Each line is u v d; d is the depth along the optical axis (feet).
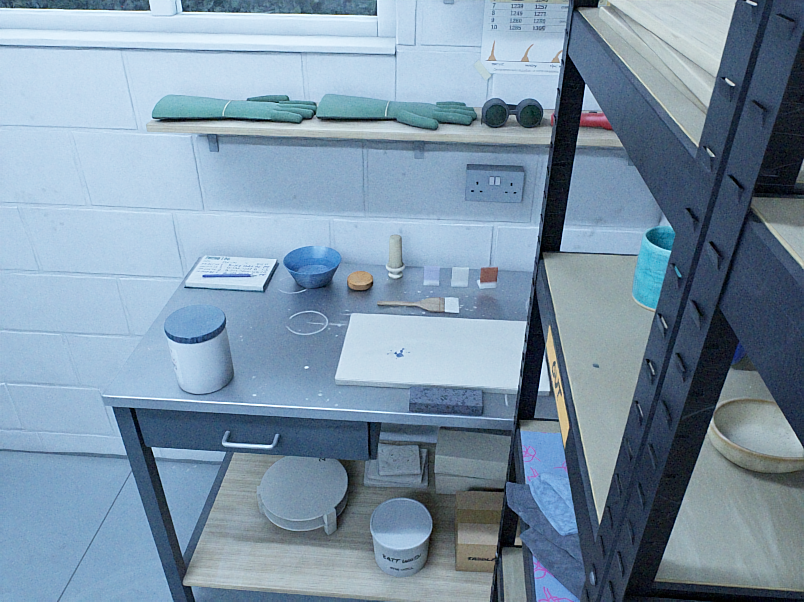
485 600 5.608
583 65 2.421
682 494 1.553
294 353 4.913
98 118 5.552
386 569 5.782
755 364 0.986
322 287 5.708
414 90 5.214
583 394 2.463
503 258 5.974
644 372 1.505
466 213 5.760
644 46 1.969
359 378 4.585
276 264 6.013
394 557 5.623
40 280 6.523
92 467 7.740
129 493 7.417
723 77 1.142
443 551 6.015
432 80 5.161
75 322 6.779
